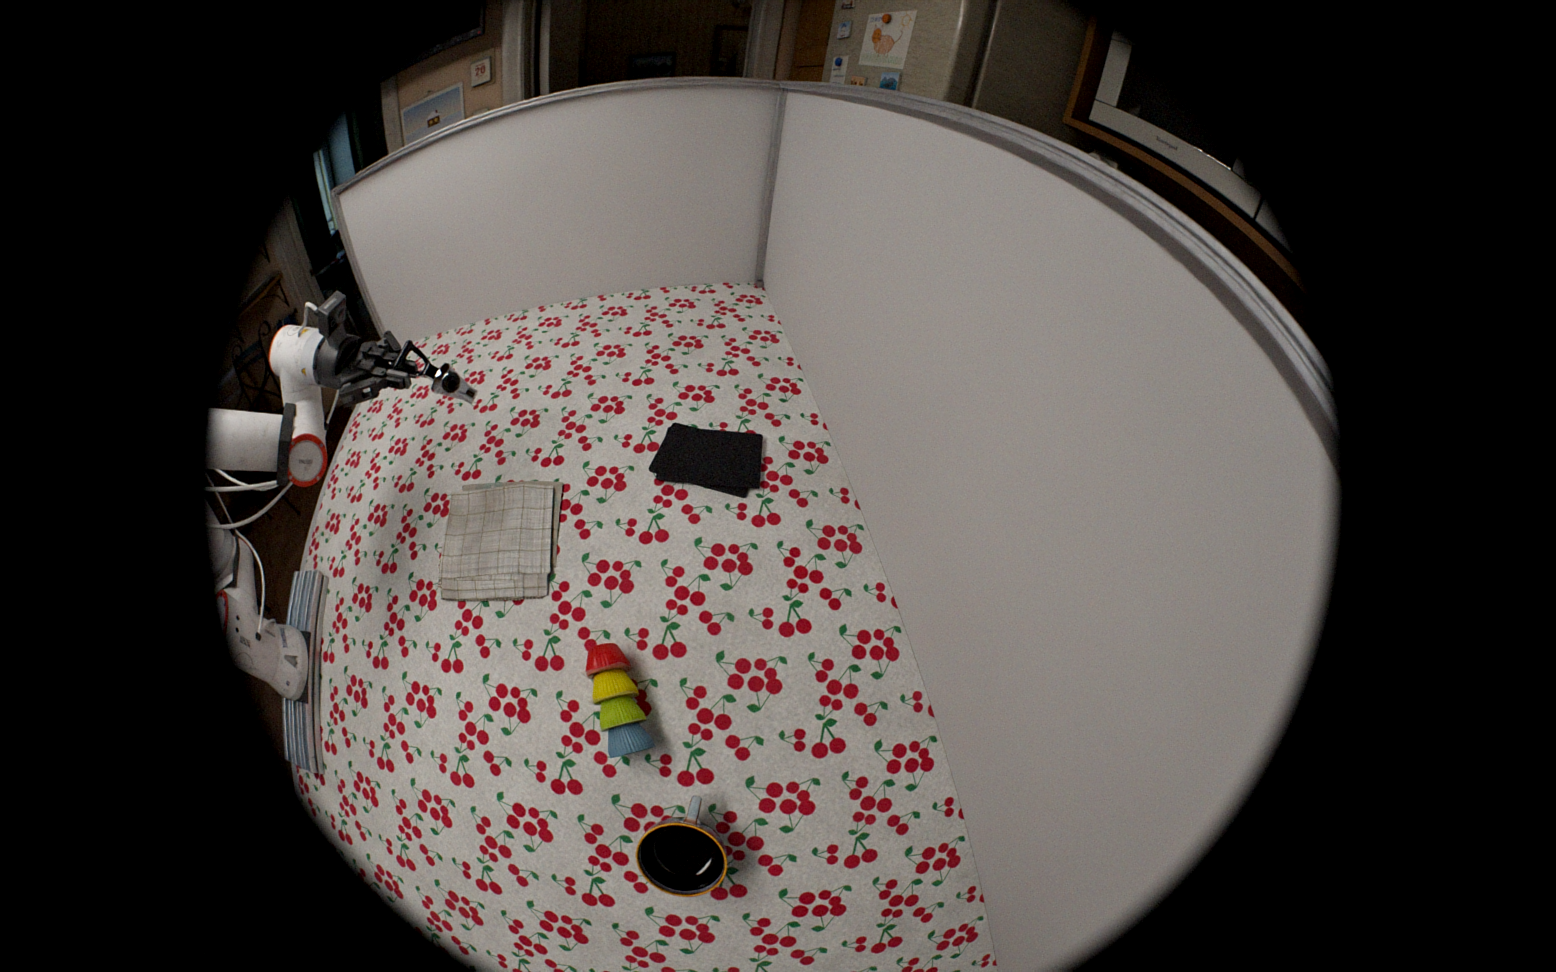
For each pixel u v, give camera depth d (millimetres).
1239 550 118
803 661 533
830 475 722
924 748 468
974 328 353
